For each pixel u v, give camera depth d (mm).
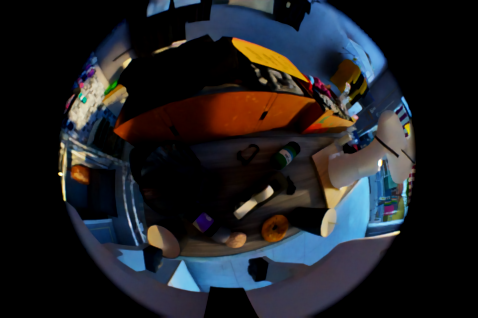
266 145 332
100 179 544
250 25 462
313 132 381
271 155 322
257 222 247
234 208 195
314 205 283
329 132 423
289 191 282
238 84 202
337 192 300
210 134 272
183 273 375
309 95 229
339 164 278
